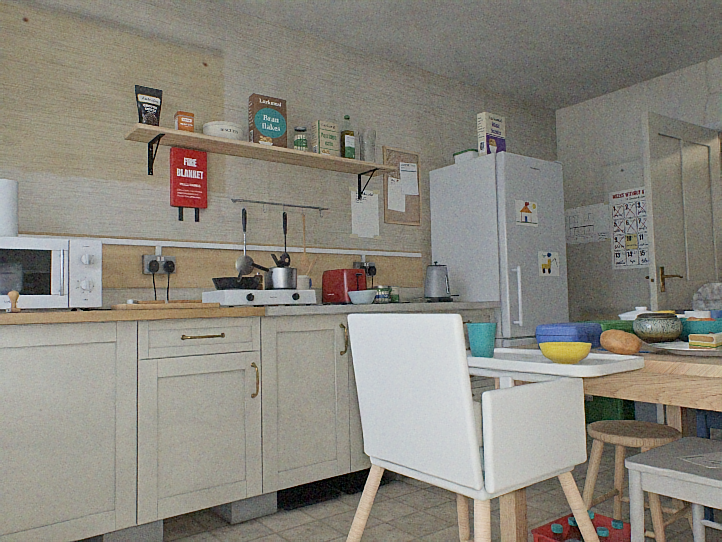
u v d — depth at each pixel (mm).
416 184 3767
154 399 2105
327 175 3350
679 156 3542
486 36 3423
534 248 3419
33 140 2440
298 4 3010
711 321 1740
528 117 4568
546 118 4716
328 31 3313
